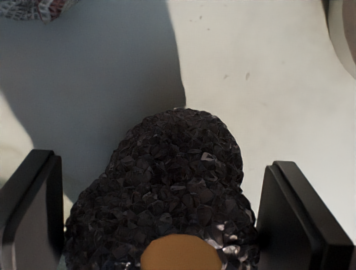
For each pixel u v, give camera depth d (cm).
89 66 13.1
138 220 9.1
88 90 13.2
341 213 15.6
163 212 9.2
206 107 14.0
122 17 13.1
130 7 13.1
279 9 14.1
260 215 11.3
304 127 14.8
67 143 13.3
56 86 13.0
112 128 13.5
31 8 12.2
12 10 11.8
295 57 14.4
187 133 10.3
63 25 12.8
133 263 8.8
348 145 15.3
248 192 14.8
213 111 14.1
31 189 8.8
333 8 14.1
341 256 7.5
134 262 8.9
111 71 13.3
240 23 13.9
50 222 9.9
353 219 15.7
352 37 12.0
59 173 10.6
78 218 10.6
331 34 14.4
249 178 14.7
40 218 9.0
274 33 14.2
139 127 11.6
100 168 13.6
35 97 13.0
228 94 14.1
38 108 13.0
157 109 13.7
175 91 13.8
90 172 13.6
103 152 13.6
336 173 15.3
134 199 9.5
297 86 14.6
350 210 15.6
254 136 14.5
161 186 9.6
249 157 14.6
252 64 14.2
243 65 14.1
